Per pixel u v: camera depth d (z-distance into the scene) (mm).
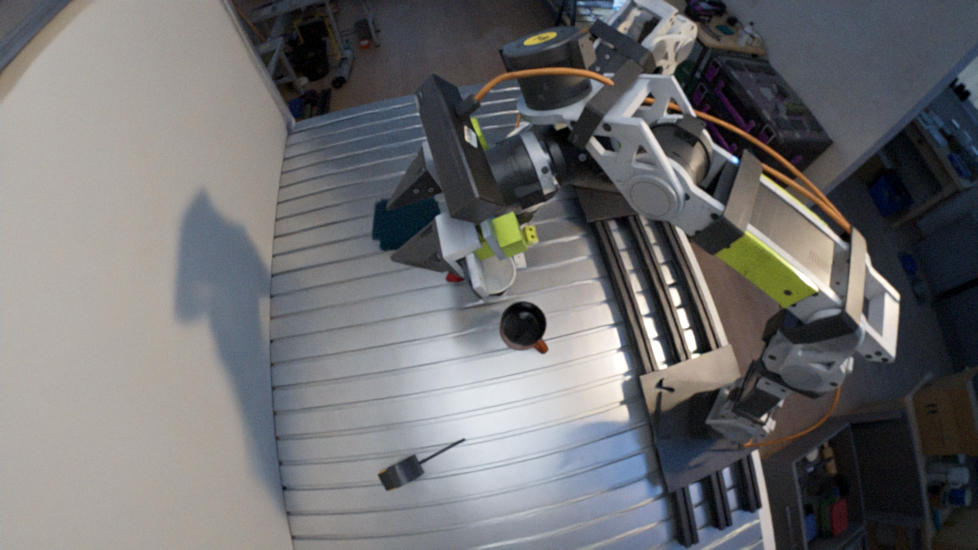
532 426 587
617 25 368
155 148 361
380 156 819
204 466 352
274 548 422
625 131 200
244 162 628
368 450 557
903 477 680
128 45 280
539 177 280
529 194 280
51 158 188
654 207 229
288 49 2355
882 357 156
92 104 237
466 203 211
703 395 505
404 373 615
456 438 569
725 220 194
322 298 673
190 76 434
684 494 488
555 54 206
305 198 774
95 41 222
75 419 185
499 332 646
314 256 711
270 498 472
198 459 346
